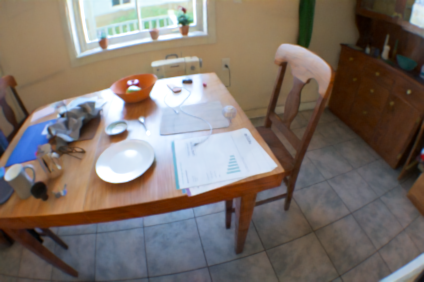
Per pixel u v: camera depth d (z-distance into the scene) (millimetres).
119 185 557
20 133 769
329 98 2290
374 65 1540
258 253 1085
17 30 984
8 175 438
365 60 1638
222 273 992
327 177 1534
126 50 1448
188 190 550
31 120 863
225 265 1030
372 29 1768
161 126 787
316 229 1185
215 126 784
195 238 1167
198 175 592
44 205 468
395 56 1590
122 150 669
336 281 890
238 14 1541
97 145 703
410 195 1249
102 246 1065
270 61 1887
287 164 1036
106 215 509
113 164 615
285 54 1003
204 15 1515
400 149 1419
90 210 481
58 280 812
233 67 1826
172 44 1537
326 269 961
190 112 867
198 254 1083
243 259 1058
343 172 1567
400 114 1373
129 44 1418
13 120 1103
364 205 1289
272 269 1000
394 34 1513
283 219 1263
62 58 1298
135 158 640
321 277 926
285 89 2131
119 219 533
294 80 978
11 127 1401
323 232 1161
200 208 1344
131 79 1031
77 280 849
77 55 1337
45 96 1408
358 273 900
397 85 1346
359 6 1565
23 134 751
